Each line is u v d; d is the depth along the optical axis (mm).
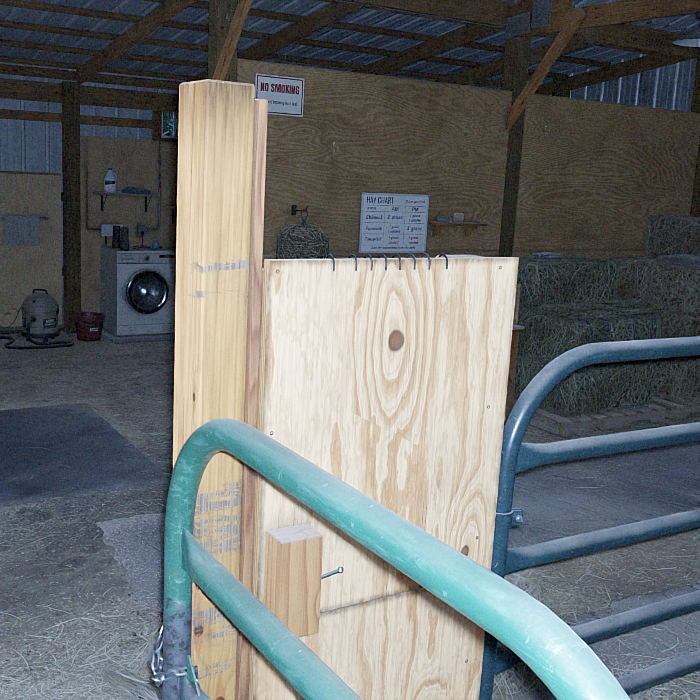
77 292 9069
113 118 9057
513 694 2908
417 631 1950
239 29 5269
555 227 7397
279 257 5993
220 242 1565
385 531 985
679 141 7976
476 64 8988
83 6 6984
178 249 1648
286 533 1685
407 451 1837
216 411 1626
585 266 6870
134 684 3128
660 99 8668
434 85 6503
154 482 5087
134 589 3827
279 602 1663
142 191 9189
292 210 6094
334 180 6224
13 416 6196
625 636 3651
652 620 2517
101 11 7020
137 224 9380
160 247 9081
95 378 7368
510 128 6925
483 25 7340
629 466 5834
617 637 3639
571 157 7339
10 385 7014
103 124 9017
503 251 7154
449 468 1906
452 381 1864
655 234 7718
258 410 1659
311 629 1714
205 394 1608
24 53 8268
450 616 1994
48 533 4342
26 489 4880
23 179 8590
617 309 6623
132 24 7447
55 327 8679
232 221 1569
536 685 2969
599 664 762
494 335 1900
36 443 5652
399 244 6597
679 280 6968
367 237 6440
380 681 1922
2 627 3467
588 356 2173
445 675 2022
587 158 7434
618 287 7515
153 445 5741
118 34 7690
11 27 7294
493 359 1911
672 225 7541
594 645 3564
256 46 7945
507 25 6896
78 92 8697
